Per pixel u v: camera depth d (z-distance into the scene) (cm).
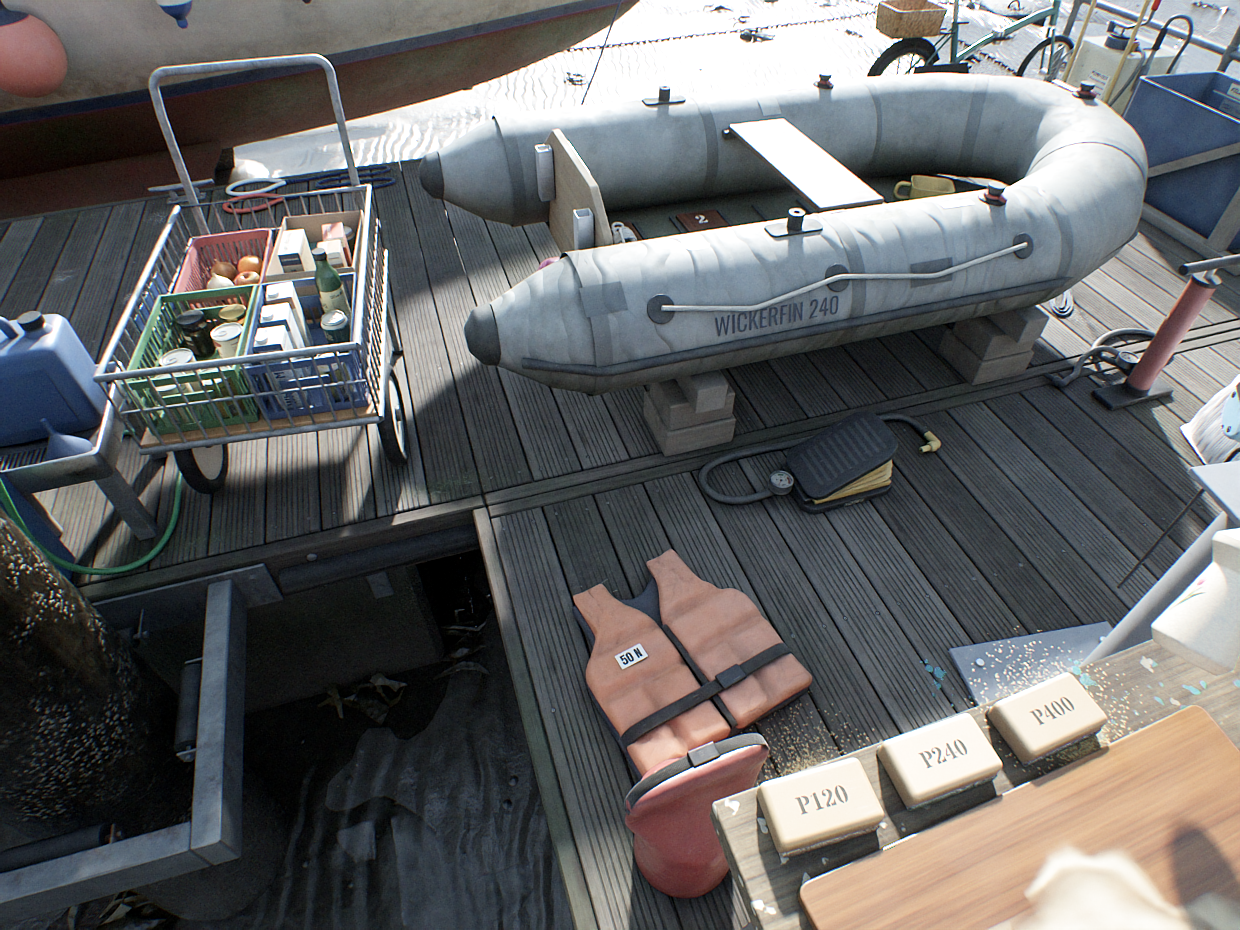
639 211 256.4
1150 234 314.9
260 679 244.0
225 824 146.5
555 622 174.1
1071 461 213.9
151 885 180.9
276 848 216.6
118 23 311.0
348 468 209.0
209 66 187.4
